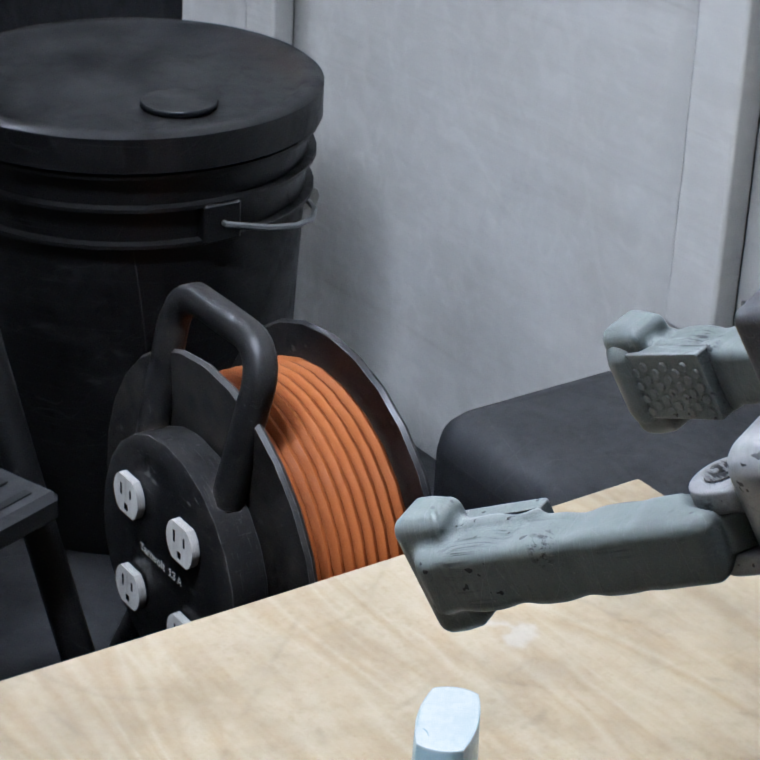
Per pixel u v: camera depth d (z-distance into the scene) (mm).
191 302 1293
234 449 1255
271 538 1264
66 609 1329
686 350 560
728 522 468
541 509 507
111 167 1477
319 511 1272
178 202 1512
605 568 483
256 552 1272
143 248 1514
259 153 1522
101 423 1594
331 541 1271
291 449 1280
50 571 1321
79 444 1606
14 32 1694
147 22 1735
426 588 518
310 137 1657
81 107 1537
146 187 1498
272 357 1244
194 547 1275
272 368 1243
